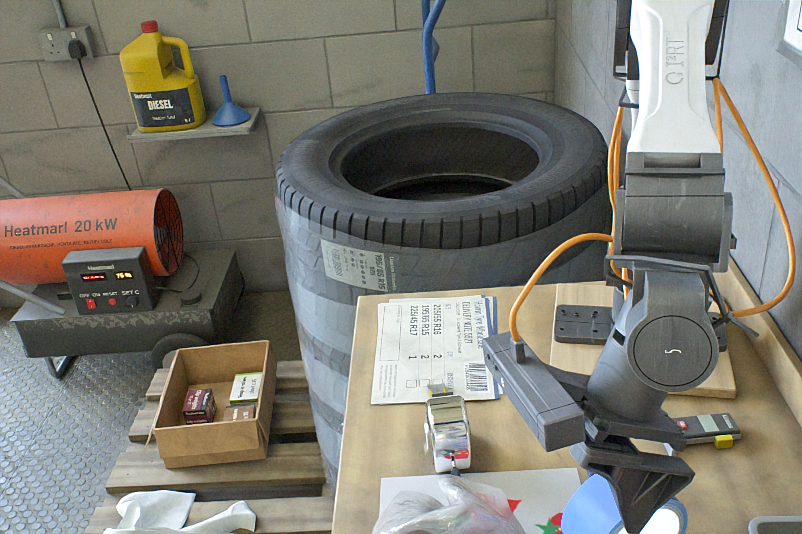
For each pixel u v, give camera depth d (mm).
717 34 704
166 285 2499
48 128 2595
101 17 2408
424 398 922
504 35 2414
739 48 971
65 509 2072
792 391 849
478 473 816
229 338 2674
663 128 591
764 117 910
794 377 842
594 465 584
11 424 2385
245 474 1924
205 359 2190
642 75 630
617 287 942
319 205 1343
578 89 2078
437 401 812
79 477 2168
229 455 1952
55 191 2712
